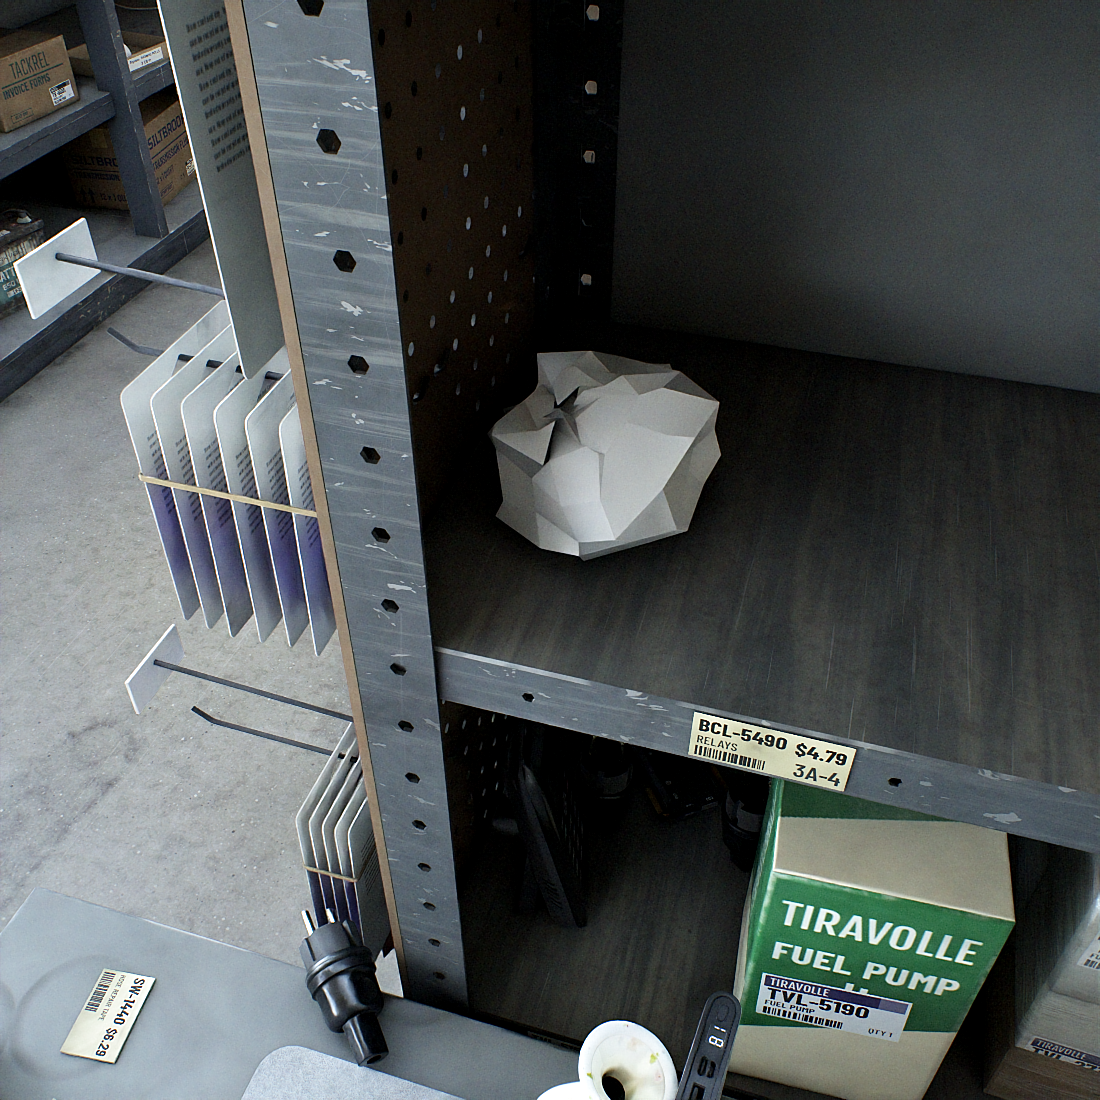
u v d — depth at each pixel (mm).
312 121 317
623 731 455
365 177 323
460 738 668
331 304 356
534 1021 660
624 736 457
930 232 582
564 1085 536
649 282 650
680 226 622
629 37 565
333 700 1915
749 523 521
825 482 545
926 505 531
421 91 428
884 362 634
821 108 559
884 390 611
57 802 1749
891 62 536
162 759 1815
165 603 2106
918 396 606
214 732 1860
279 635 2039
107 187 3259
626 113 590
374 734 505
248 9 301
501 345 594
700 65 563
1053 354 605
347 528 422
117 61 2822
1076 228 559
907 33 526
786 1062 612
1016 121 536
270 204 339
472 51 472
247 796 1758
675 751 453
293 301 361
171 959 670
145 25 3373
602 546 468
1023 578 490
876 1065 590
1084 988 544
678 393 458
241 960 669
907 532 515
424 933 614
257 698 1919
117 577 2164
